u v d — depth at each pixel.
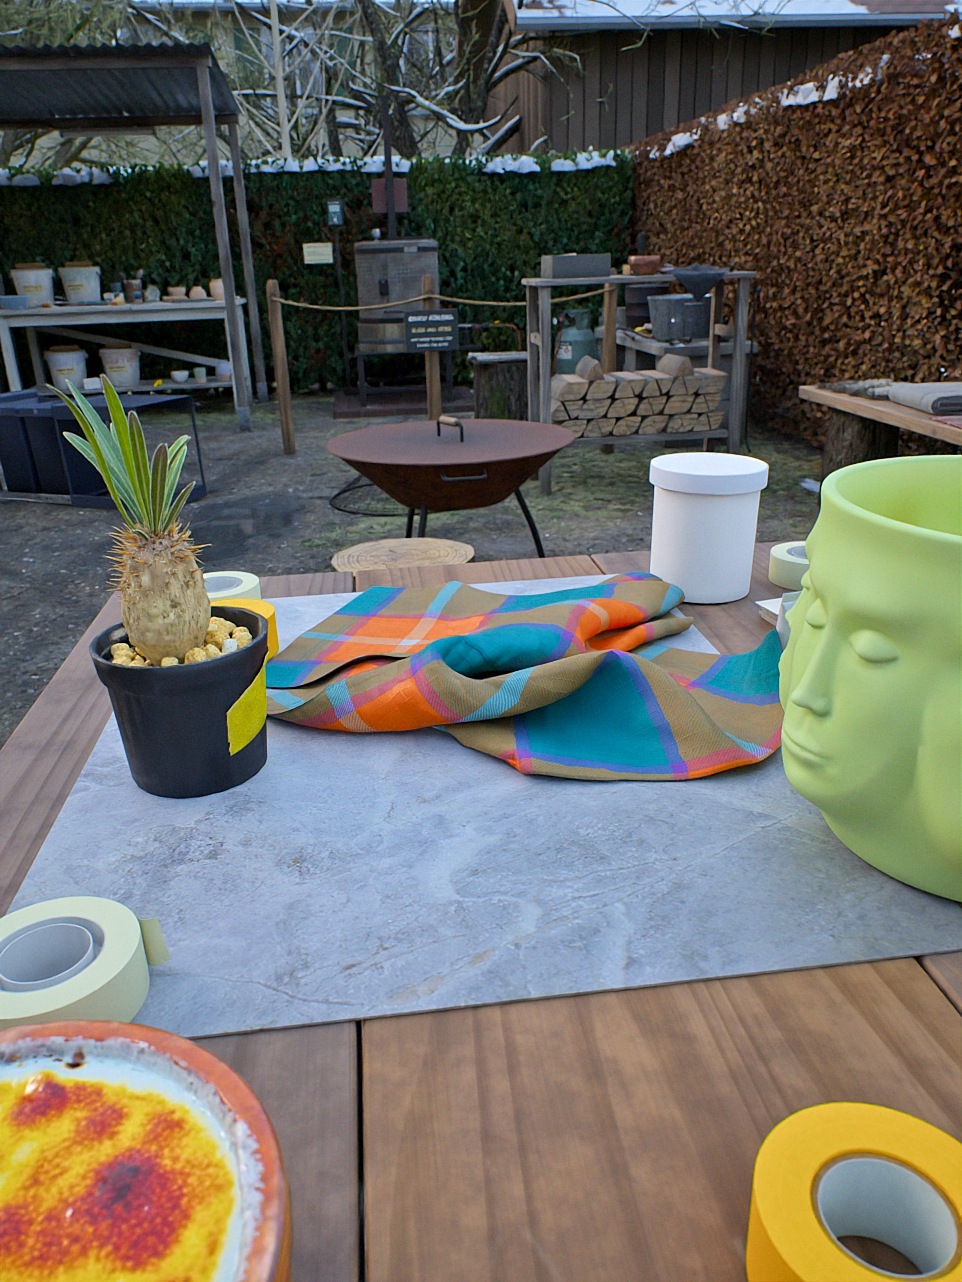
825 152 4.527
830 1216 0.216
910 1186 0.209
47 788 0.426
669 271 3.970
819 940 0.313
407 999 0.294
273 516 4.016
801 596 0.384
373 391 6.599
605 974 0.302
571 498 4.132
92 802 0.410
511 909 0.333
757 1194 0.202
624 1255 0.218
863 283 4.267
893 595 0.291
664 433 4.222
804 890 0.338
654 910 0.330
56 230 6.949
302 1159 0.245
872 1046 0.273
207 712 0.396
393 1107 0.259
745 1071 0.266
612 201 7.368
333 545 3.571
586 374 4.115
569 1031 0.282
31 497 4.425
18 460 4.403
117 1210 0.185
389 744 0.450
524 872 0.353
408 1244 0.223
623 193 7.383
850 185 4.348
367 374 7.799
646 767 0.418
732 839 0.368
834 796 0.322
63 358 6.609
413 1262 0.219
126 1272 0.174
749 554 0.615
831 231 4.599
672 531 0.608
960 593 0.278
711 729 0.419
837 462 3.715
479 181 7.440
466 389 7.315
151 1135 0.201
